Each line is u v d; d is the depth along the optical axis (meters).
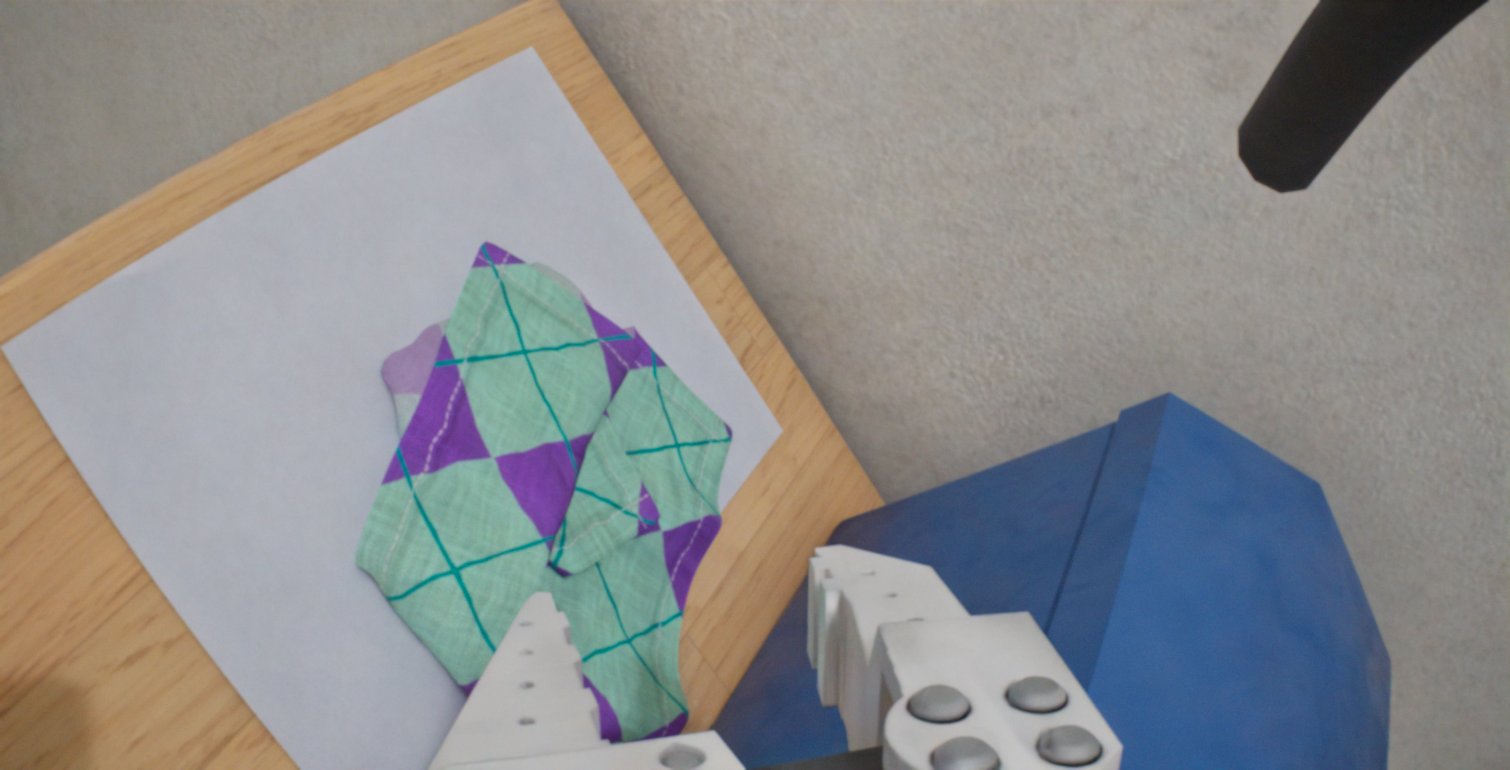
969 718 0.116
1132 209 0.421
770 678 0.395
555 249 0.412
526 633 0.162
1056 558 0.355
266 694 0.279
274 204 0.329
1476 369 0.390
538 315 0.376
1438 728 0.464
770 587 0.439
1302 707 0.308
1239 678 0.309
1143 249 0.426
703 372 0.450
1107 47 0.396
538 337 0.373
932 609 0.165
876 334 0.488
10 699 0.227
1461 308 0.383
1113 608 0.314
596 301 0.419
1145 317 0.438
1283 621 0.333
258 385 0.307
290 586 0.295
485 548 0.322
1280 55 0.372
